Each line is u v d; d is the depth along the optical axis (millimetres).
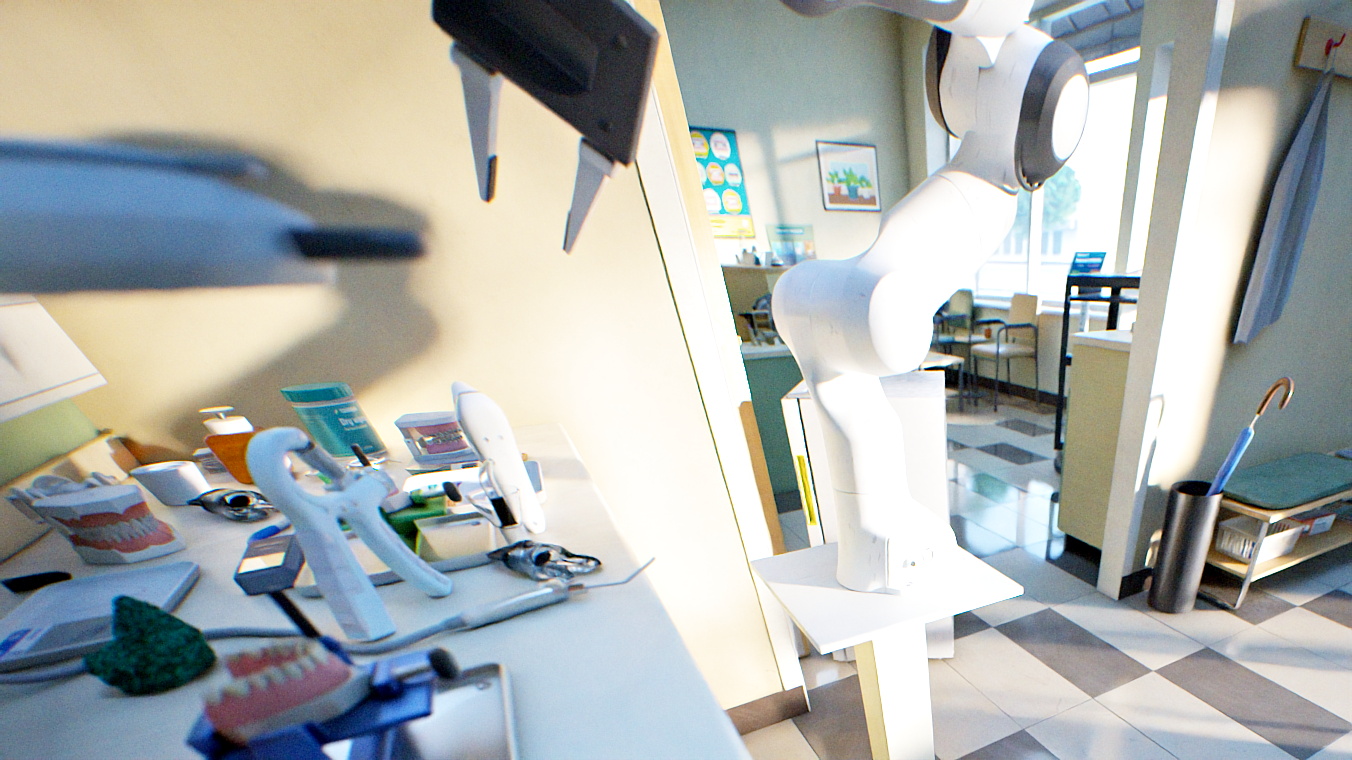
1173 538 2253
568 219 505
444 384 1065
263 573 578
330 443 940
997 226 742
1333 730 1850
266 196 861
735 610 1604
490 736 410
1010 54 638
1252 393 2307
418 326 1010
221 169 201
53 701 447
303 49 815
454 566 624
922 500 1773
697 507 1411
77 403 866
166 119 788
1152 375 1981
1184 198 1683
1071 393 2528
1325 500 2302
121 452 894
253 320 913
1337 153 1906
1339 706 1948
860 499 808
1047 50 628
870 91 5632
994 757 1753
